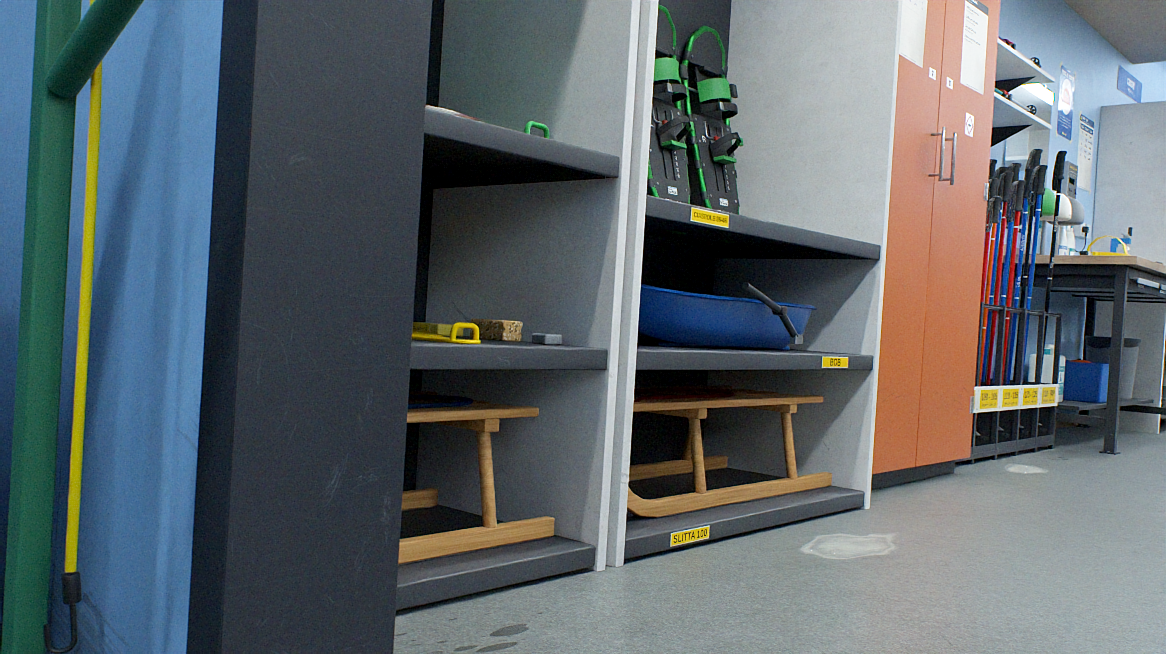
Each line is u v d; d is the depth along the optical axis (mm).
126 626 878
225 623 758
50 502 764
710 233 2669
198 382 807
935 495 3043
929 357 3229
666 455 2940
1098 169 6104
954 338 3378
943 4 3162
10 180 1094
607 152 1896
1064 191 5536
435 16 2208
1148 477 3791
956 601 1828
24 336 753
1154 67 7056
